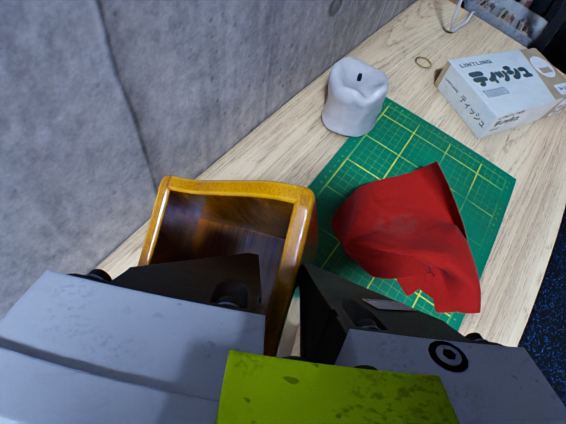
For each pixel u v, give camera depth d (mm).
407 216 409
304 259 126
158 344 54
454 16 562
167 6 225
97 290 61
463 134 494
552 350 1057
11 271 249
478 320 363
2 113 174
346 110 421
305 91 495
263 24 328
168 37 245
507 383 60
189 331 58
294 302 126
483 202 435
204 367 52
